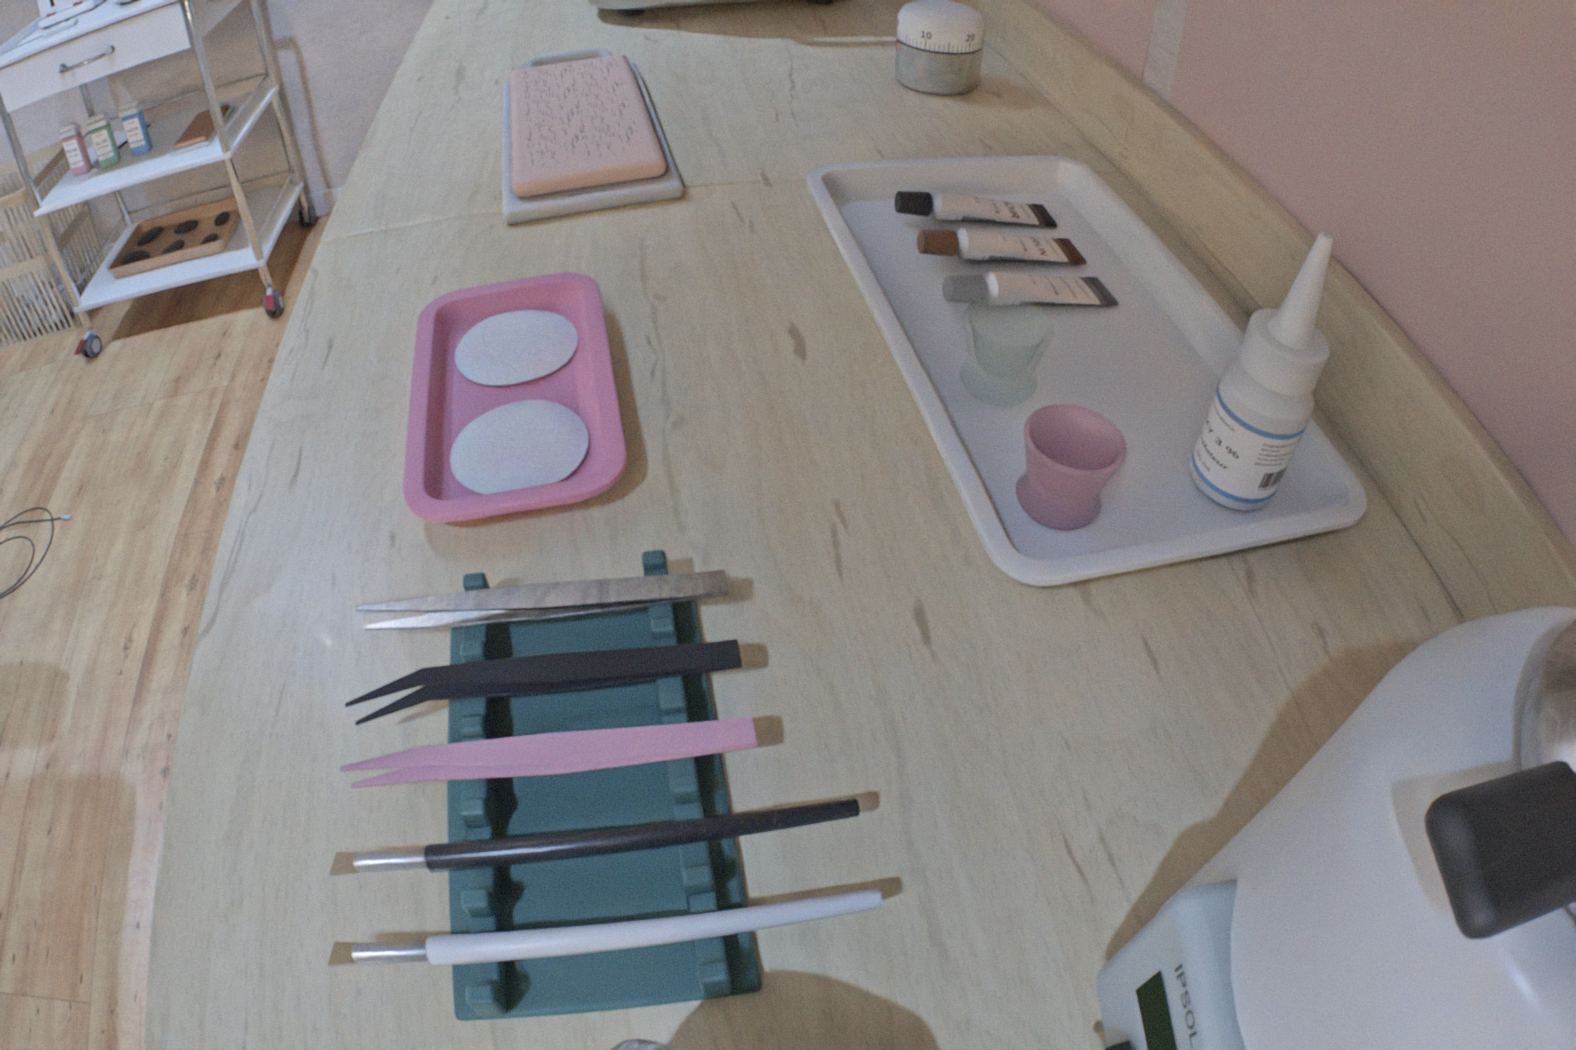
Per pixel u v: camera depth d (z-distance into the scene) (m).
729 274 0.462
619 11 0.758
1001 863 0.264
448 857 0.243
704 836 0.253
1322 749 0.168
